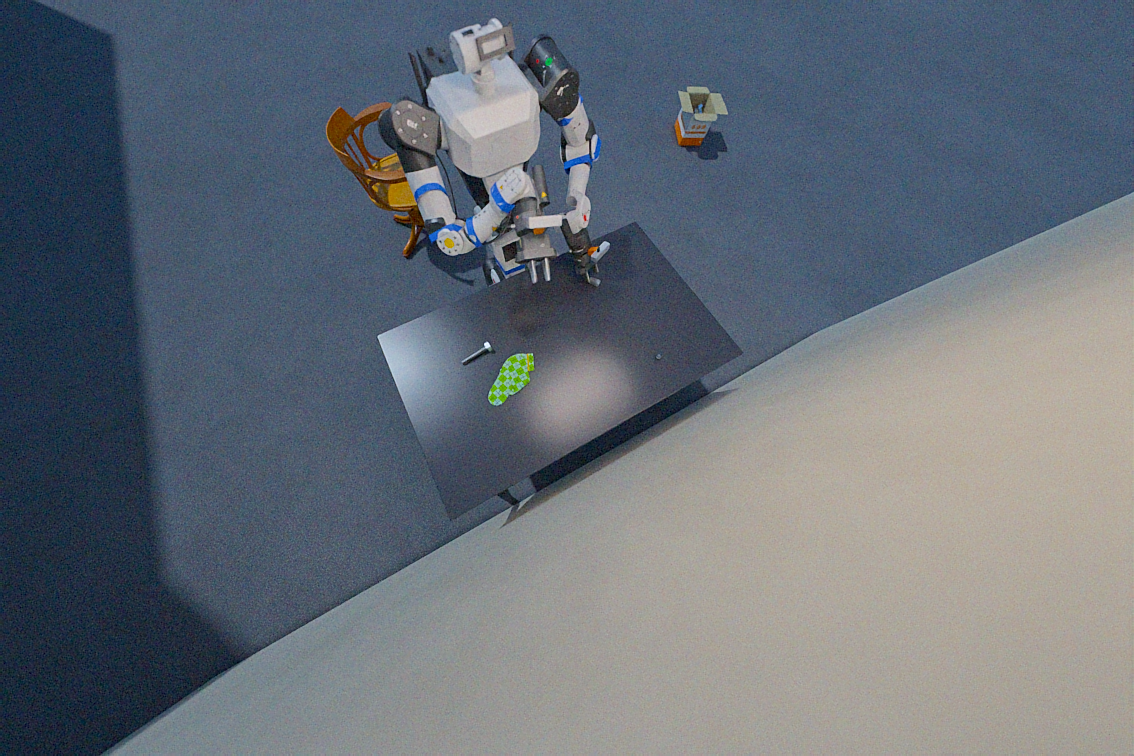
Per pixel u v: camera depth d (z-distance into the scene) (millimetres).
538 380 1122
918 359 540
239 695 808
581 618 327
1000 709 120
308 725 425
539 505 1206
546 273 823
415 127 690
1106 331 324
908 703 135
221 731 600
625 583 347
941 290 1075
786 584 230
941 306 839
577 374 1130
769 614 213
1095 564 147
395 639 579
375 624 769
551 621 352
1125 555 144
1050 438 231
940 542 198
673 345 1172
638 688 212
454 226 833
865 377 599
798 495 333
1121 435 203
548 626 346
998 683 127
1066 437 224
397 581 1259
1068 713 111
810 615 197
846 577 209
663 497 551
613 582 363
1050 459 214
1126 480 175
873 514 251
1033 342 383
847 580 207
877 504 259
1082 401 249
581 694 232
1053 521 175
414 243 2216
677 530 403
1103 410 230
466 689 314
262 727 508
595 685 234
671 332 1191
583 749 191
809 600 208
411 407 1085
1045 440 231
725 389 1652
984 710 122
